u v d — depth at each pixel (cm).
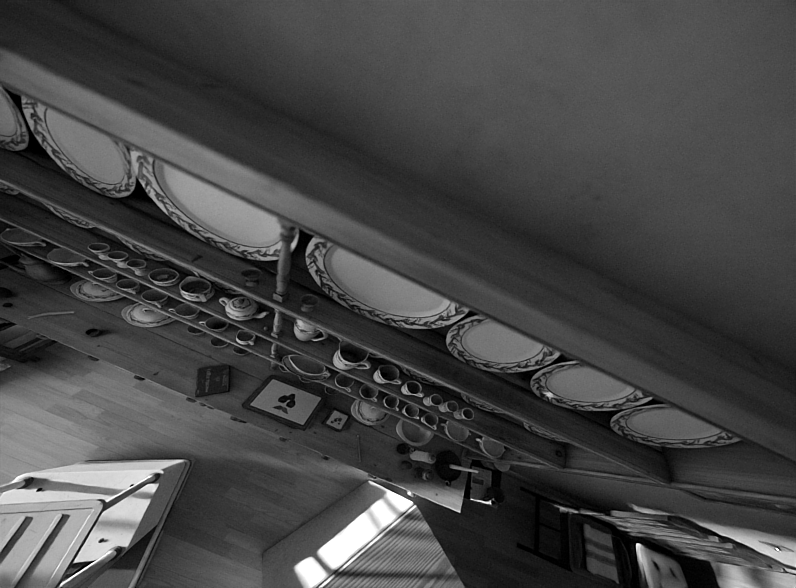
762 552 159.0
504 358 68.7
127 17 39.7
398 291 62.4
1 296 113.8
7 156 63.2
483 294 35.3
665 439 72.1
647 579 169.0
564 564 170.4
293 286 68.0
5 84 34.4
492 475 167.3
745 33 23.3
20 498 102.4
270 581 121.4
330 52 34.6
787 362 48.4
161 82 33.8
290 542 151.1
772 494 56.4
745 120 27.2
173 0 35.9
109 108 22.7
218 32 37.1
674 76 26.5
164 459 153.6
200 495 159.6
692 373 26.9
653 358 26.0
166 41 40.5
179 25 38.1
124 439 163.8
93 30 36.7
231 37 37.1
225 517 157.3
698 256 39.2
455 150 38.9
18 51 21.9
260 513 163.7
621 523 181.1
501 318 38.1
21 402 158.5
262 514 163.7
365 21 31.1
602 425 75.2
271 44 36.1
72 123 56.0
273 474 178.1
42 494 104.8
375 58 33.5
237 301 82.4
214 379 121.9
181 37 39.3
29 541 70.0
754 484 59.2
